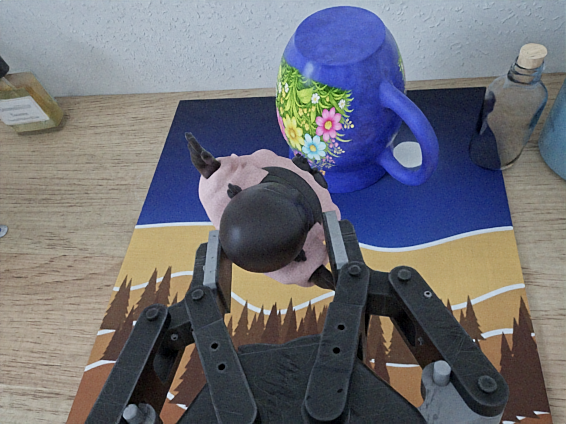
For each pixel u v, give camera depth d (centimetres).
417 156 36.8
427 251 31.9
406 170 32.6
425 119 27.4
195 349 30.8
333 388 12.6
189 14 39.6
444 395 13.4
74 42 44.0
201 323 16.3
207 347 14.8
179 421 13.7
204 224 36.7
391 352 28.4
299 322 30.6
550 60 39.2
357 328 14.4
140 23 41.1
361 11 28.9
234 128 42.5
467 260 31.0
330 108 28.1
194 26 40.6
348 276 16.8
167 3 39.0
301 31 28.7
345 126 28.9
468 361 13.4
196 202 38.1
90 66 46.5
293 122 30.6
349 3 36.8
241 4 38.1
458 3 35.7
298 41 28.2
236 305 32.1
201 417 13.5
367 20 28.4
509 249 31.0
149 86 47.8
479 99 39.2
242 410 12.6
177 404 28.9
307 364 14.3
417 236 32.7
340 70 26.8
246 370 14.5
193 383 29.5
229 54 42.8
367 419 12.6
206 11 39.1
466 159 35.8
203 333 15.3
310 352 14.6
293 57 28.3
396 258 32.0
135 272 35.2
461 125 37.9
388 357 28.3
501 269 30.3
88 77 47.8
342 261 17.6
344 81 27.0
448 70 41.3
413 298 15.5
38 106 44.0
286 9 38.0
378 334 29.2
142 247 36.4
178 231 36.7
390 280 16.3
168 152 42.1
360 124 28.9
